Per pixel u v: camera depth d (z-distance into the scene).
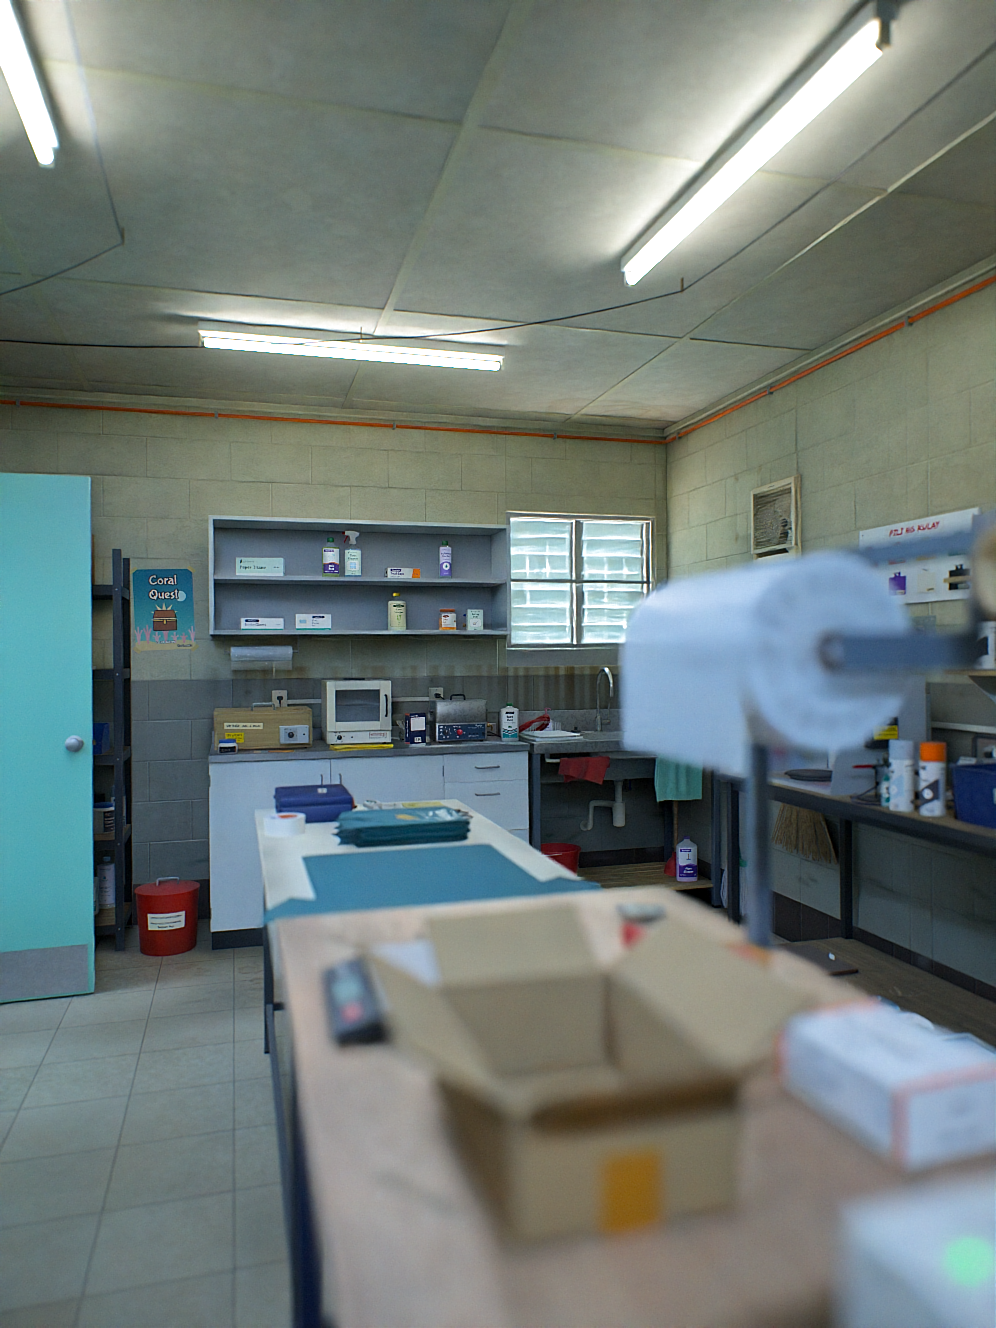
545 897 1.613
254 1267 1.956
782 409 4.150
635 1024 0.880
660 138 2.283
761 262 3.012
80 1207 2.174
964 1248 0.409
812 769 3.322
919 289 3.246
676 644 1.050
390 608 4.601
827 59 1.936
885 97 2.121
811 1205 0.708
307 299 3.293
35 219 2.677
